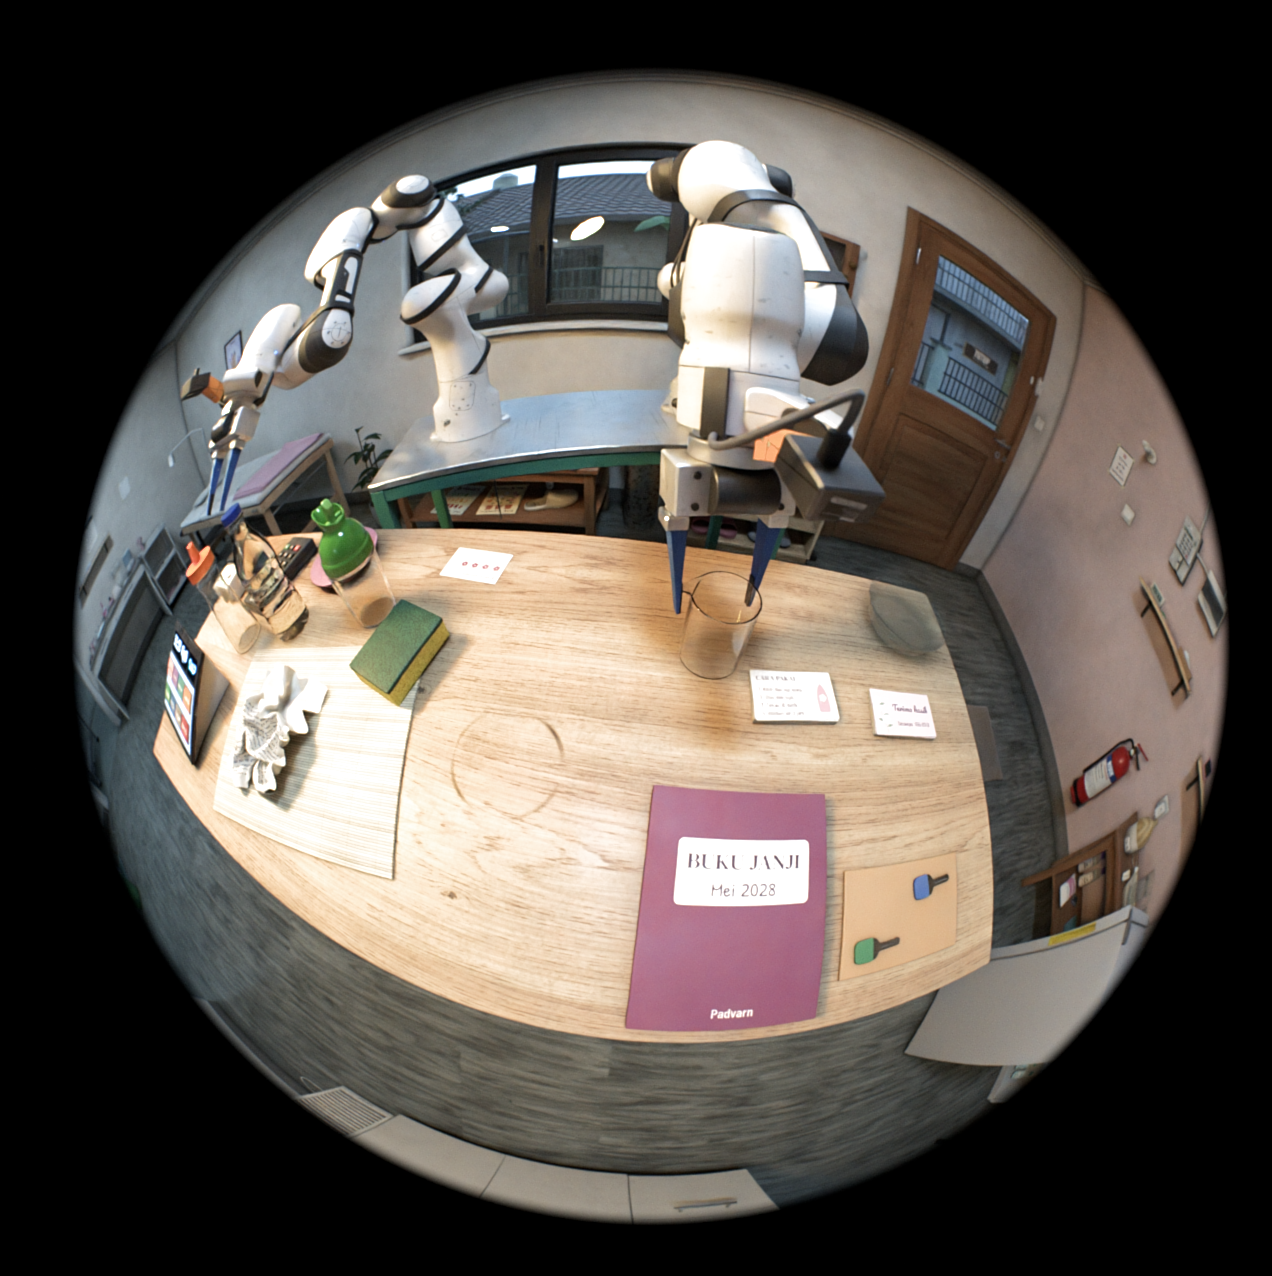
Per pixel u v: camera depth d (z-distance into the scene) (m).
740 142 0.395
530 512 1.796
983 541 1.849
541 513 1.793
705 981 0.215
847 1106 0.400
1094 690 0.939
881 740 0.363
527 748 0.338
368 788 0.287
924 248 0.621
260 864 0.201
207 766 0.236
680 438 0.710
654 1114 0.483
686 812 0.302
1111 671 0.818
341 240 0.166
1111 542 0.777
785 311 0.170
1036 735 1.361
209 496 0.235
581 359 1.453
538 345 1.386
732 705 0.380
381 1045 0.471
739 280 0.157
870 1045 0.596
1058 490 1.149
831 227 0.726
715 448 0.185
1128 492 0.552
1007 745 1.330
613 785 0.325
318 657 0.364
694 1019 0.193
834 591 0.492
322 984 0.548
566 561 0.484
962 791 0.324
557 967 0.224
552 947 0.235
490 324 1.321
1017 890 0.870
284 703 0.317
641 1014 0.195
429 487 0.637
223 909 0.499
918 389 1.274
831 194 0.559
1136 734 0.565
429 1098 0.362
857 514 0.169
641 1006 0.199
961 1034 0.376
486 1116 0.375
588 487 1.588
